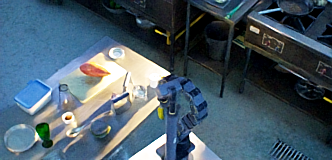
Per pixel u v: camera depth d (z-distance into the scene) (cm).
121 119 266.6
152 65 296.4
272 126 377.3
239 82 410.1
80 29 456.7
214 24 387.2
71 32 453.6
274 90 376.1
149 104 274.4
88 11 475.9
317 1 340.5
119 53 302.4
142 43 443.5
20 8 478.7
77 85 282.3
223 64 387.4
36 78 411.4
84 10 477.0
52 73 415.7
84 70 282.3
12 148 251.1
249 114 385.6
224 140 367.5
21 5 482.1
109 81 284.8
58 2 480.5
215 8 339.8
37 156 248.9
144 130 277.7
